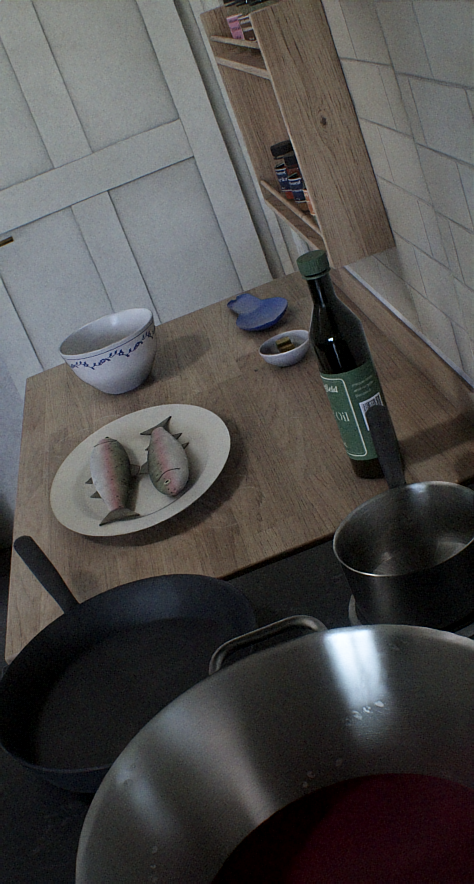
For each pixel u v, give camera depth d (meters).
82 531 1.245
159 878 0.655
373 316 1.544
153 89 2.714
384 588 0.876
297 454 1.281
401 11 0.870
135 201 2.827
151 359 1.661
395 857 0.661
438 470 1.131
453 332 1.149
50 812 0.865
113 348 1.596
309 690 0.722
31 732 0.955
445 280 1.095
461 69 0.787
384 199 1.221
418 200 1.073
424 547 1.000
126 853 0.639
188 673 0.955
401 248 1.236
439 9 0.778
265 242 2.977
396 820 0.688
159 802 0.679
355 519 0.973
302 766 0.734
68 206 2.790
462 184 0.906
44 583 1.090
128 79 2.691
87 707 0.961
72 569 1.223
